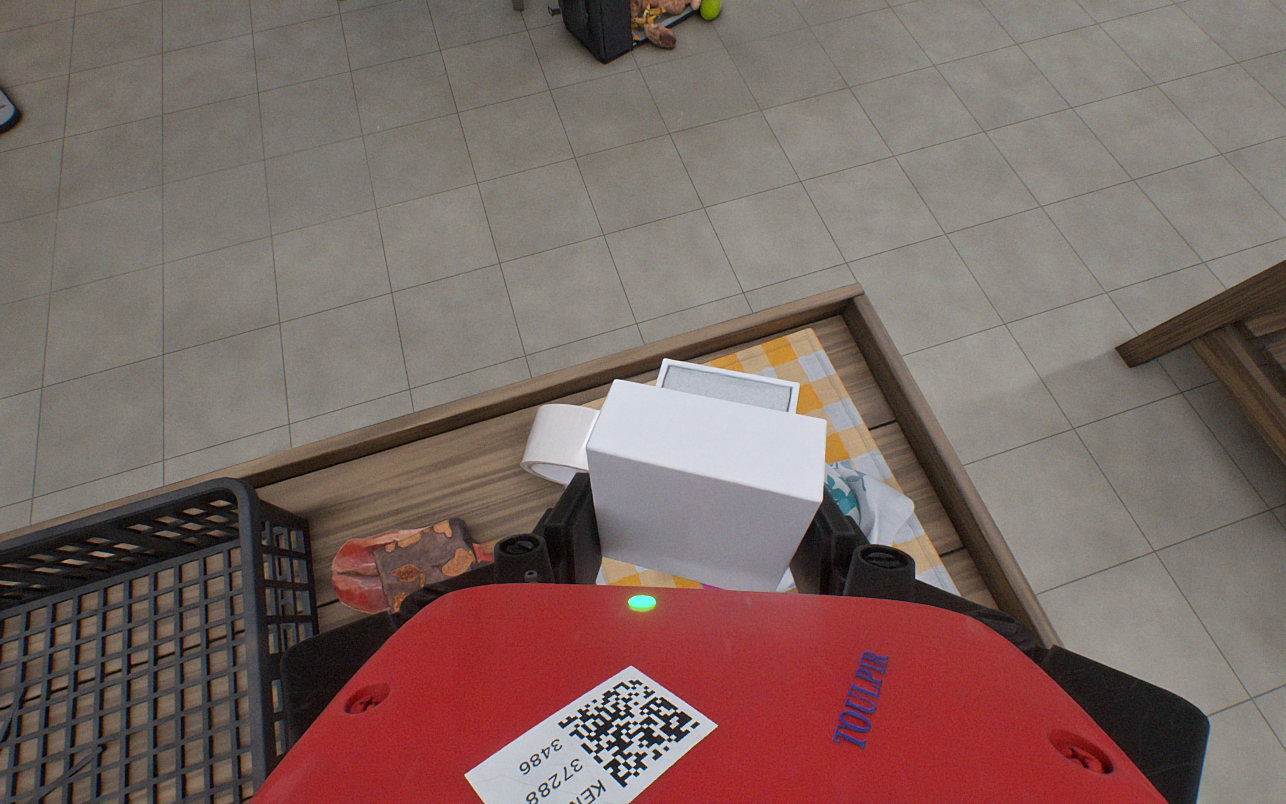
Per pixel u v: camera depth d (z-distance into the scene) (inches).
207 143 62.80
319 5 71.31
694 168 60.00
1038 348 51.20
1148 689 3.26
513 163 60.78
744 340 20.48
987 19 67.79
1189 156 59.23
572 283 54.86
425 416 18.46
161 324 54.07
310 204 59.23
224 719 16.30
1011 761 2.09
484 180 59.97
